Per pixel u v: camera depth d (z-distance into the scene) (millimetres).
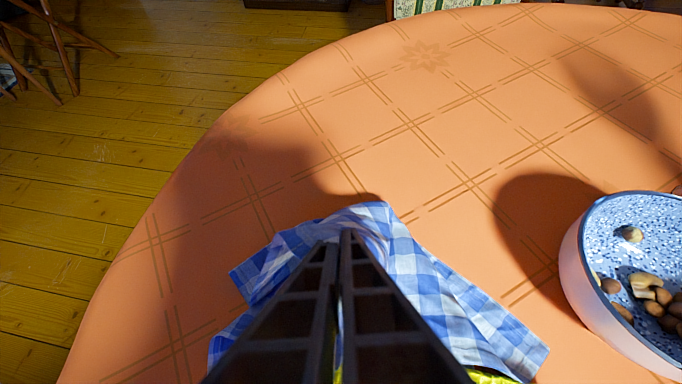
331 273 71
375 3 2064
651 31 437
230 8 2170
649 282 223
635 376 209
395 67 424
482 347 195
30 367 915
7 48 1634
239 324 222
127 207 1230
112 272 270
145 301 256
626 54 411
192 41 1941
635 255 241
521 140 335
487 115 361
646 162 309
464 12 481
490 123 353
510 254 263
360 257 87
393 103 382
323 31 1918
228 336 216
